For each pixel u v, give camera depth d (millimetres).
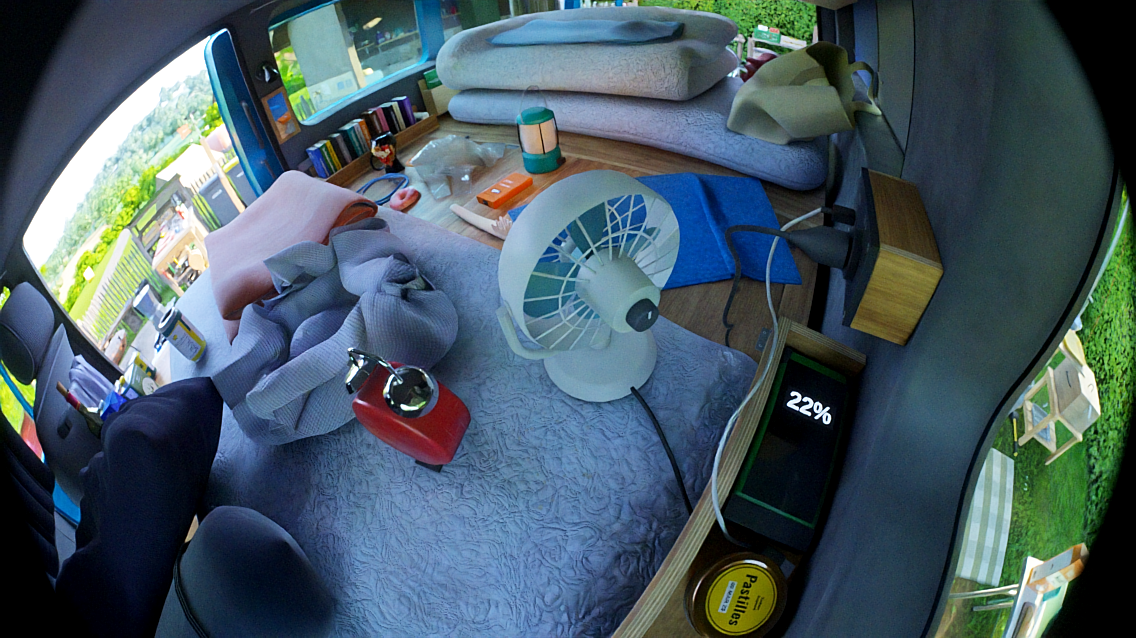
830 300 537
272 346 393
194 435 233
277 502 294
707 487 231
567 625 218
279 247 593
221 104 710
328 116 1040
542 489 299
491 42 1103
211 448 279
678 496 281
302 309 447
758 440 232
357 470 322
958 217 99
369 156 1161
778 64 691
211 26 427
